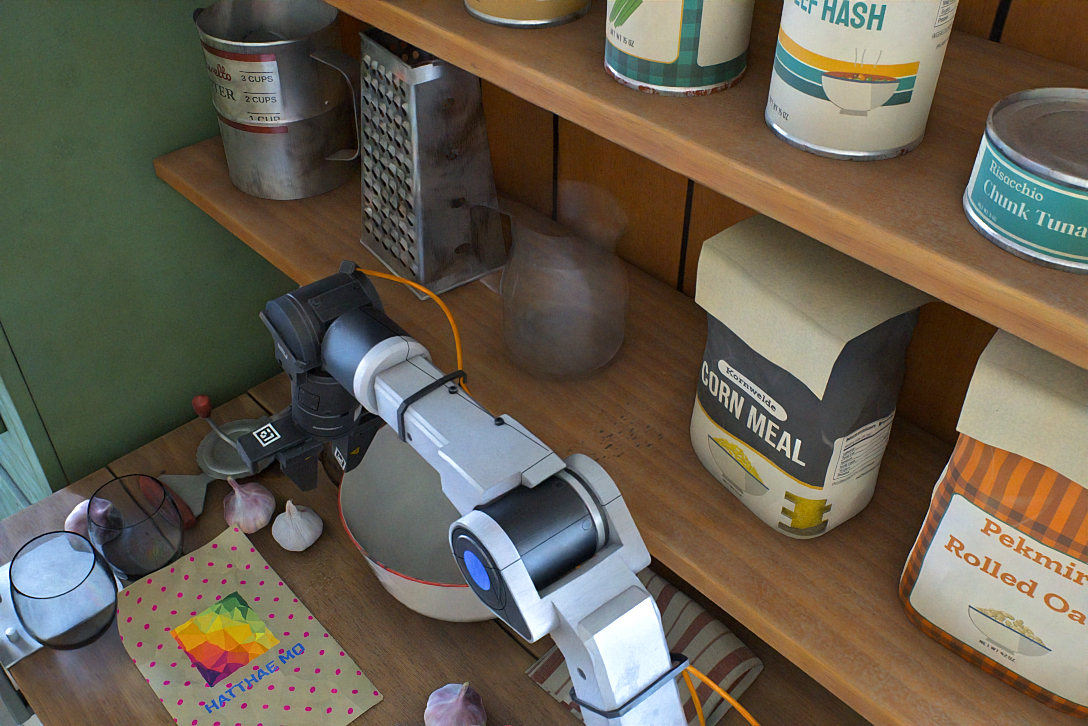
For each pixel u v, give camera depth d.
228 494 1.103
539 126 0.921
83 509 1.073
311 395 0.798
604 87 0.532
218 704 0.948
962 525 0.549
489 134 0.982
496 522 0.591
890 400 0.612
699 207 0.819
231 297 1.221
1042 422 0.479
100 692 0.959
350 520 0.989
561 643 0.598
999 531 0.532
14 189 0.981
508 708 0.949
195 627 1.013
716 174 0.483
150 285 1.136
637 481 0.702
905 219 0.435
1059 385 0.474
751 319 0.598
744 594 0.630
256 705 0.947
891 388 0.606
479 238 0.863
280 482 1.165
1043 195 0.395
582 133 0.883
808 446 0.611
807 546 0.659
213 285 1.195
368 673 0.976
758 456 0.649
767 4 0.620
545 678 0.968
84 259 1.066
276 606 1.031
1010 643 0.563
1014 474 0.509
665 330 0.830
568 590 0.590
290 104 0.922
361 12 0.642
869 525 0.673
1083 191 0.386
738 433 0.659
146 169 1.066
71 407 1.140
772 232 0.623
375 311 0.728
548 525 0.595
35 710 0.946
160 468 1.181
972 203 0.432
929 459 0.719
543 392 0.772
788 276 0.590
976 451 0.524
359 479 1.032
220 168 1.027
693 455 0.721
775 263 0.601
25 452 1.195
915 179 0.461
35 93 0.952
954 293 0.417
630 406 0.760
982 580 0.555
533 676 0.970
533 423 0.746
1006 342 0.496
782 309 0.576
